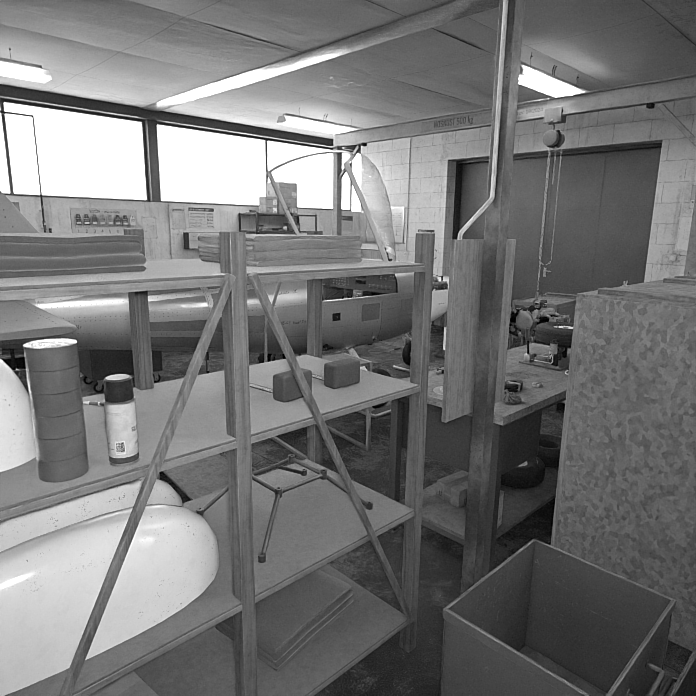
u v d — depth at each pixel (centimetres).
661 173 673.2
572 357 221.6
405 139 945.7
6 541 138.2
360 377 199.4
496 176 187.7
